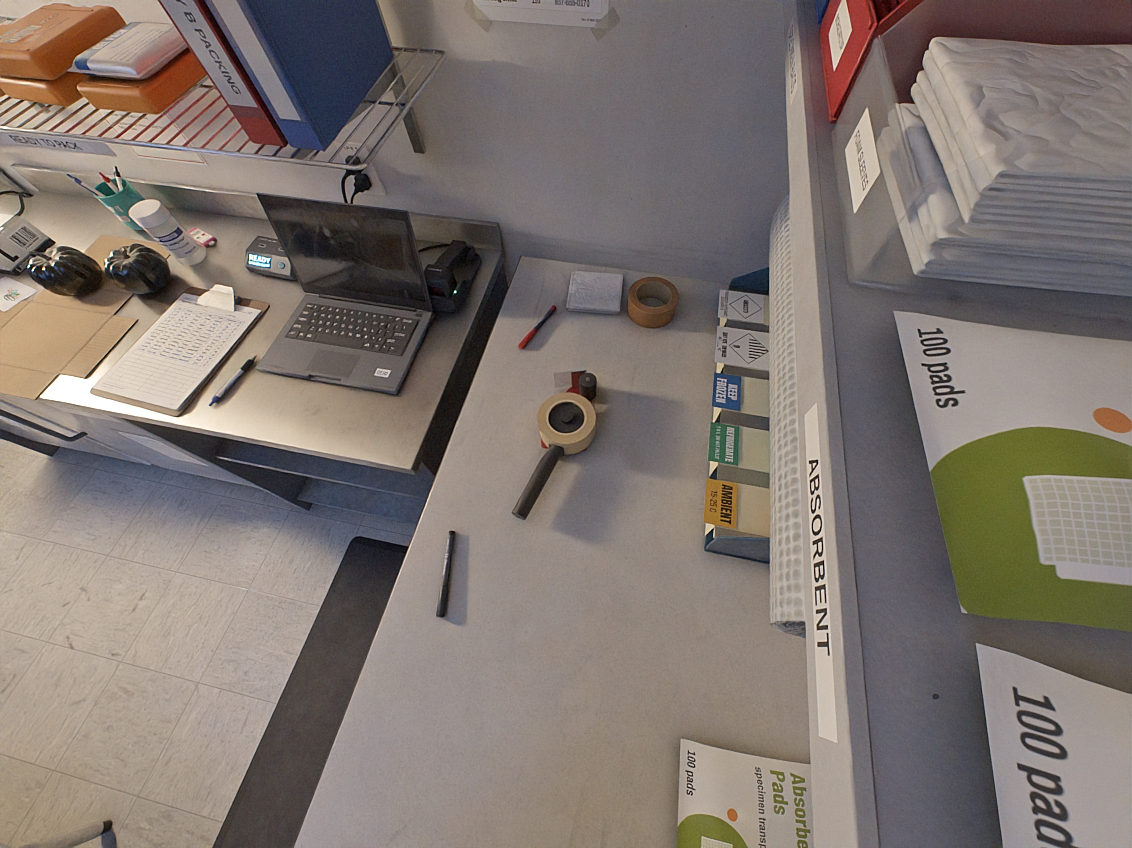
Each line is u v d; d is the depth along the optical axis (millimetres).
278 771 1296
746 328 839
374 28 641
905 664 161
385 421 837
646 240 974
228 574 1581
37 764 1324
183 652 1462
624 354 902
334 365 887
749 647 642
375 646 652
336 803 565
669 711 606
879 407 213
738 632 652
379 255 869
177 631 1493
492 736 596
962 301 245
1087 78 228
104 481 1765
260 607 1525
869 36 285
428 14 688
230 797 1277
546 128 804
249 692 1403
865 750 148
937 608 170
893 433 206
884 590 173
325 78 557
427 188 971
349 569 1572
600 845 541
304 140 565
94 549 1634
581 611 670
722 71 675
